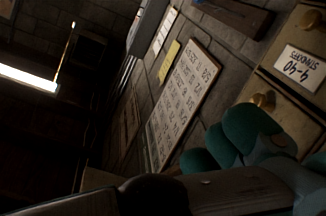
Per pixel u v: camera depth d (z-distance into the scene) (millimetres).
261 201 57
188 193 59
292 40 297
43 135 2096
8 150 2016
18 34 3300
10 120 2317
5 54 3062
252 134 106
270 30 651
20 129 2053
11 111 2429
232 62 763
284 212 57
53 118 2598
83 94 3276
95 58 3348
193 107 864
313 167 71
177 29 1394
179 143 896
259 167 69
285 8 626
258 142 103
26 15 3222
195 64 974
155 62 1577
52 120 2564
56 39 3348
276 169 68
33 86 2135
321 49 255
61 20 3265
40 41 3347
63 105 2668
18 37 3314
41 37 3330
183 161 139
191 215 55
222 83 773
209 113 781
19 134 2069
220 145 126
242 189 59
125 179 690
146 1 1871
